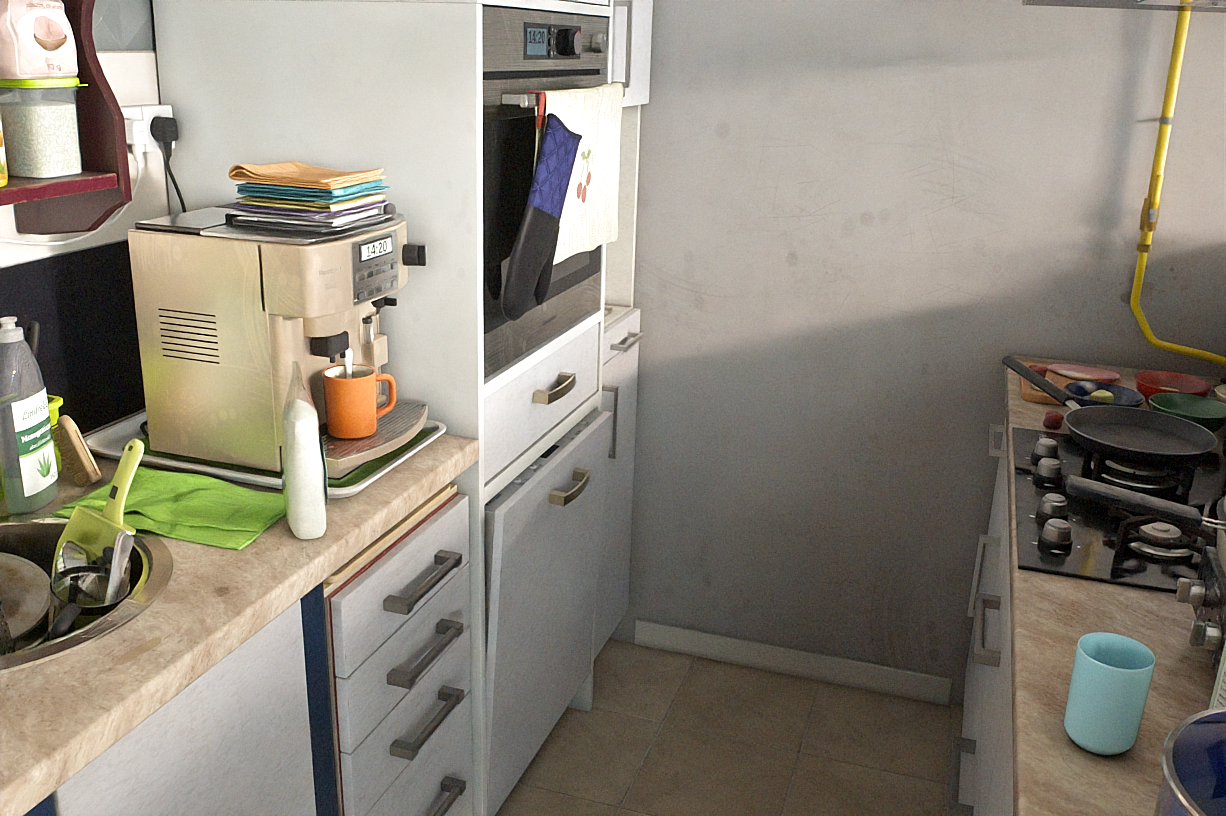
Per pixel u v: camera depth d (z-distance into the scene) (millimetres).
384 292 1642
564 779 2422
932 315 2485
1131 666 1055
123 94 1757
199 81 1797
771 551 2783
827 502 2697
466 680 1949
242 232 1519
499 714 2057
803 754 2539
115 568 1280
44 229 1571
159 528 1443
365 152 1738
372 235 1593
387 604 1607
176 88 1815
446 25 1634
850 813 2341
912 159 2400
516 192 2248
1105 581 1390
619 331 2554
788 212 2520
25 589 1333
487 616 1958
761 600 2832
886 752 2551
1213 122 2192
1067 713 1054
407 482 1634
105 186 1484
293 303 1508
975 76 2310
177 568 1348
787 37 2408
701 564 2857
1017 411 2057
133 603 1254
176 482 1570
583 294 2237
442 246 1744
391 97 1697
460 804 1996
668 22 2480
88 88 1476
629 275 2663
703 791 2398
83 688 1094
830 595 2767
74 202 1540
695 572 2870
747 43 2439
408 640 1706
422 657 1762
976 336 2467
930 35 2315
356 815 1613
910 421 2572
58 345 1698
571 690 2517
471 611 1935
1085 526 1544
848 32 2365
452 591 1842
